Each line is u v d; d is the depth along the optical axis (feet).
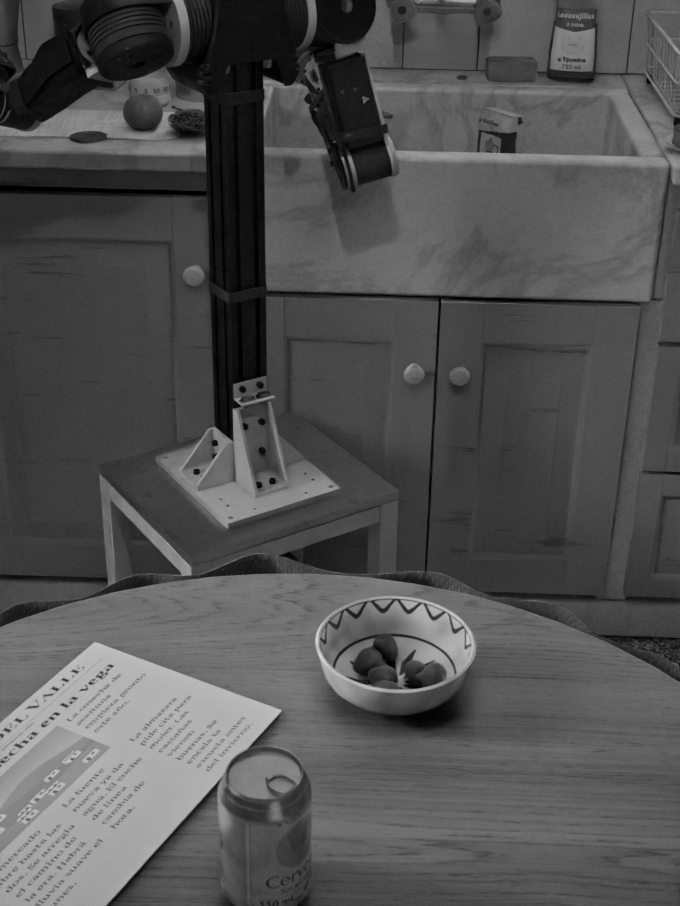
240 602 4.468
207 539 6.542
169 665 4.172
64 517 8.167
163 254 7.357
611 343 7.472
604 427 7.722
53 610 4.414
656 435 7.733
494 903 3.364
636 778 3.763
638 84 8.425
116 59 5.619
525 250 7.239
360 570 8.258
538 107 8.294
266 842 3.162
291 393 7.730
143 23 5.615
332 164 6.604
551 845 3.538
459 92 8.273
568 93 8.252
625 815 3.637
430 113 8.339
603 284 7.313
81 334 7.582
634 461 7.896
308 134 8.432
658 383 7.577
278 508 6.747
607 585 8.316
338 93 6.268
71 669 4.123
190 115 7.233
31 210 7.242
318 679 4.123
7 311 7.534
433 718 3.973
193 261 7.343
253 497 6.828
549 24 8.506
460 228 7.195
